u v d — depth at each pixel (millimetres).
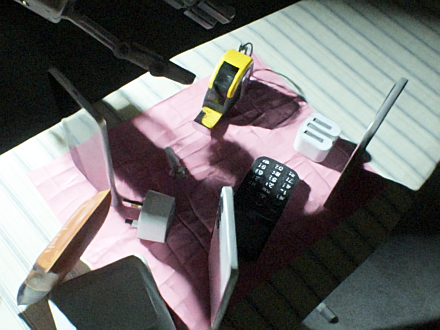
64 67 1795
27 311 524
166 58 1863
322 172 639
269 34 749
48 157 613
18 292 489
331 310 1443
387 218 619
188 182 613
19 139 1636
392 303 1491
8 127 1654
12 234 562
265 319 543
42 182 594
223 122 662
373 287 1509
